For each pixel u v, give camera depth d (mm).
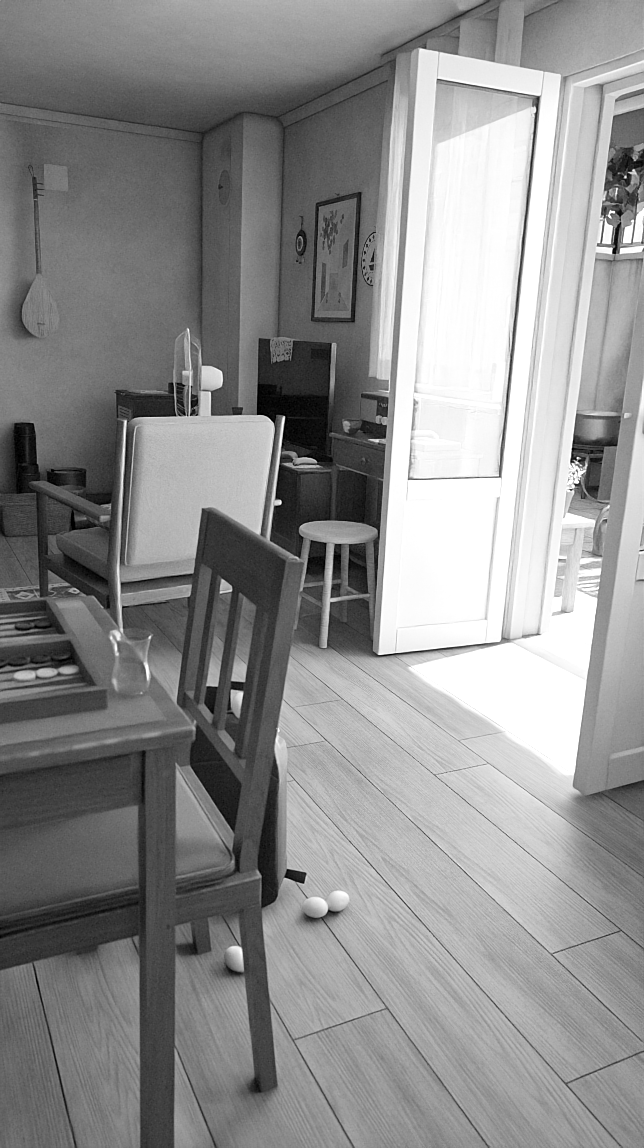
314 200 4932
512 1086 1478
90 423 5880
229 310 5532
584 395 7670
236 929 1827
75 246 5563
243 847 1305
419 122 2906
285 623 1237
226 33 3766
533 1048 1561
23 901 1174
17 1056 1494
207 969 1711
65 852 1276
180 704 1599
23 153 5307
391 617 3366
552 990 1698
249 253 5310
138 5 3492
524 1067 1517
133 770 1112
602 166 3284
